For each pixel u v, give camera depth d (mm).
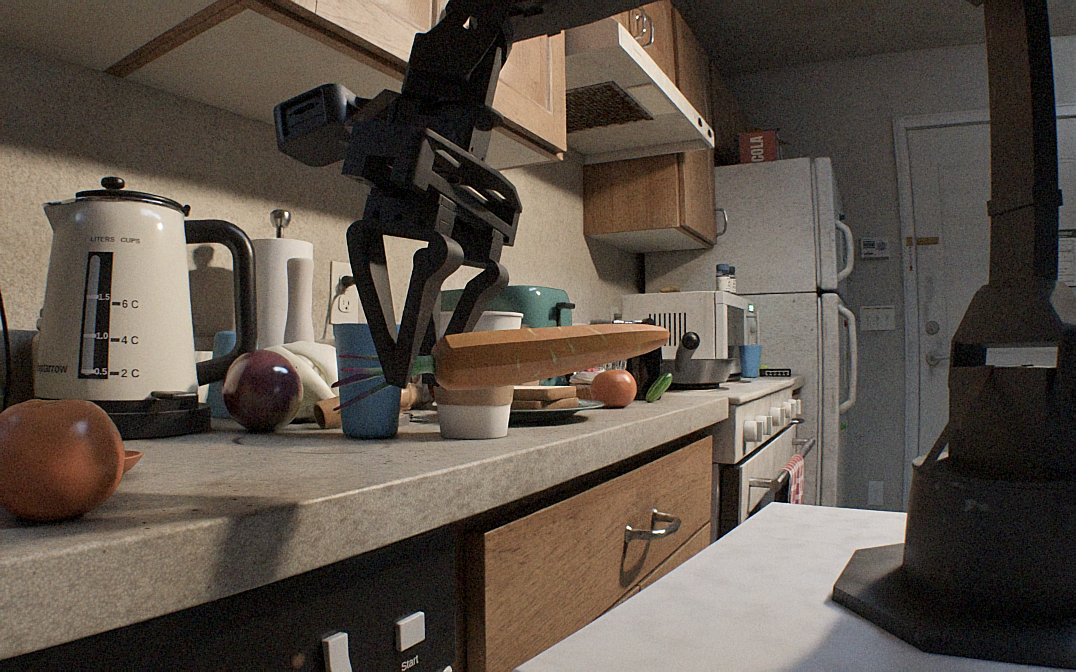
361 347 555
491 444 540
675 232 2059
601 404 758
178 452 455
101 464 253
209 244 957
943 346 2716
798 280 2207
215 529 273
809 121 3048
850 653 290
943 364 2713
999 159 358
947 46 2698
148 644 261
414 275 300
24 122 703
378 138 273
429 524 405
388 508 373
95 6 623
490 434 574
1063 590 271
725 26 2734
